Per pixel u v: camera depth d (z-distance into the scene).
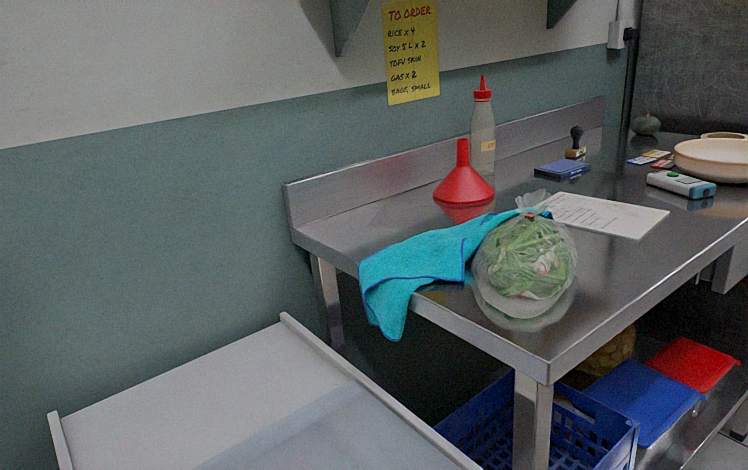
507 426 1.312
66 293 0.790
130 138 0.787
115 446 0.739
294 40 0.909
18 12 0.665
